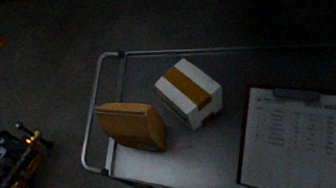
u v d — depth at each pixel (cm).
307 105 80.3
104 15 236.3
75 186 193.9
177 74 83.7
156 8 214.0
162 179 92.3
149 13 215.4
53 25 261.8
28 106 240.7
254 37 172.4
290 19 166.3
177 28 199.6
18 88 254.2
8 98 255.8
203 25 191.0
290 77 85.2
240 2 184.4
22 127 179.4
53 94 232.3
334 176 72.3
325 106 78.3
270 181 78.2
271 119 83.3
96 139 198.9
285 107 82.7
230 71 94.1
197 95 78.7
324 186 72.6
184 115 82.2
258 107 86.0
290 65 86.3
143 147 92.6
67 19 255.7
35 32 270.3
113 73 211.7
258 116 85.2
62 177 201.1
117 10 231.5
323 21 157.8
